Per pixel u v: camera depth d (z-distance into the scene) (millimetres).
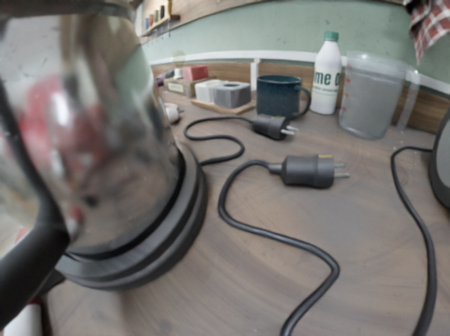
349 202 132
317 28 345
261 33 427
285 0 347
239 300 54
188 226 88
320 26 339
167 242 67
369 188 146
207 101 358
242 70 489
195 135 242
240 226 105
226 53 502
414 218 95
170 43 687
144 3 678
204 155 197
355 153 208
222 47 522
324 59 290
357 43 312
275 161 193
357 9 273
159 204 79
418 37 193
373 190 142
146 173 71
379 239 89
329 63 287
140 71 73
